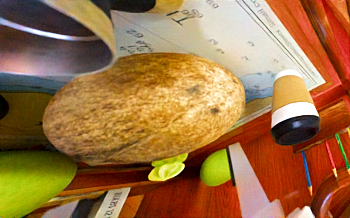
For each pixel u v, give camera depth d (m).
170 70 0.090
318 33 0.151
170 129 0.086
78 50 0.061
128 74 0.082
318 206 0.248
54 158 0.148
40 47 0.056
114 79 0.080
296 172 0.300
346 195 1.669
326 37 0.155
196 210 0.327
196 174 0.362
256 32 0.146
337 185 0.255
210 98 0.099
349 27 0.477
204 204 0.328
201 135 0.103
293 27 0.156
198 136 0.102
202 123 0.098
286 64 0.197
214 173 0.283
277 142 0.150
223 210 0.307
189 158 0.325
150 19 0.108
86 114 0.074
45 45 0.057
